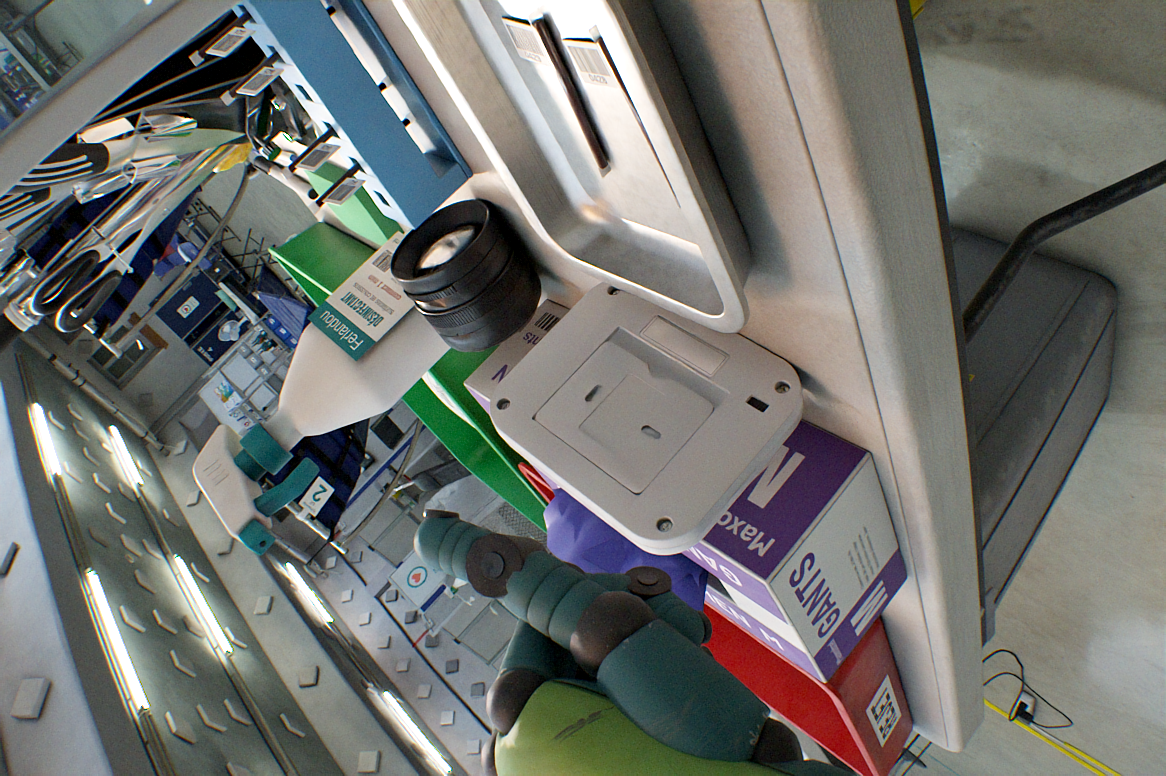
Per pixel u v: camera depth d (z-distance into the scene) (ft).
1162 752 7.176
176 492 50.347
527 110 1.076
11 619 18.588
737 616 1.471
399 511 35.103
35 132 0.595
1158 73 2.707
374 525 34.510
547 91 1.014
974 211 4.071
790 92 0.729
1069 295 3.689
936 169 1.084
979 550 1.870
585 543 1.536
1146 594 5.417
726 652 2.803
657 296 1.081
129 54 0.607
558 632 0.662
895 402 1.031
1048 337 3.576
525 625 0.717
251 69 1.751
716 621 2.883
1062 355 3.506
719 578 1.311
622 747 0.579
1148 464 4.418
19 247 1.709
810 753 5.966
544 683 0.642
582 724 0.598
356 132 1.297
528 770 0.611
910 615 1.599
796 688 2.615
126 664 23.667
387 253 1.882
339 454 12.164
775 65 0.709
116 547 33.455
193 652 30.956
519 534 16.059
